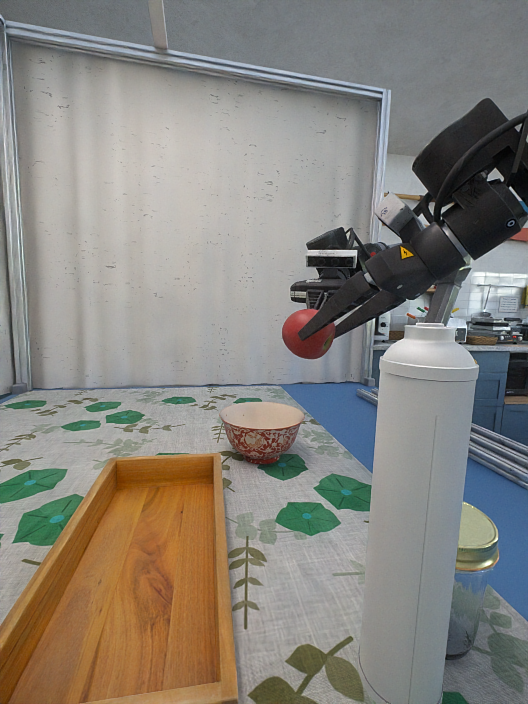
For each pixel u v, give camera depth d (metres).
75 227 0.985
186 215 1.045
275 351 1.147
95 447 0.603
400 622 0.190
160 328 1.071
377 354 2.277
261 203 1.082
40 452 0.577
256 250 1.094
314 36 1.596
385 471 0.191
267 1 1.422
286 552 0.356
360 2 1.414
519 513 0.440
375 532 0.201
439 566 0.183
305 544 0.369
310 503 0.447
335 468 0.549
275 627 0.272
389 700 0.198
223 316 1.100
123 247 1.022
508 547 0.375
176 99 0.999
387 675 0.197
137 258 1.030
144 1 1.438
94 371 1.042
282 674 0.237
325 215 1.128
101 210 0.987
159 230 1.030
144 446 0.614
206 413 0.814
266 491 0.474
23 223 0.958
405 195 2.751
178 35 1.613
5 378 0.941
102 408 0.830
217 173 1.045
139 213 1.012
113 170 0.978
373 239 1.127
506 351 2.448
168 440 0.644
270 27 1.552
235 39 1.628
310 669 0.241
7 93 0.869
